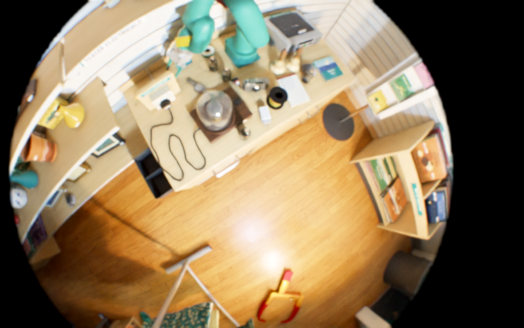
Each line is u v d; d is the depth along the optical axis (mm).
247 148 1005
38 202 592
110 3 292
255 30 512
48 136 608
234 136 847
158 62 812
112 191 1668
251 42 590
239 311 1639
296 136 1730
